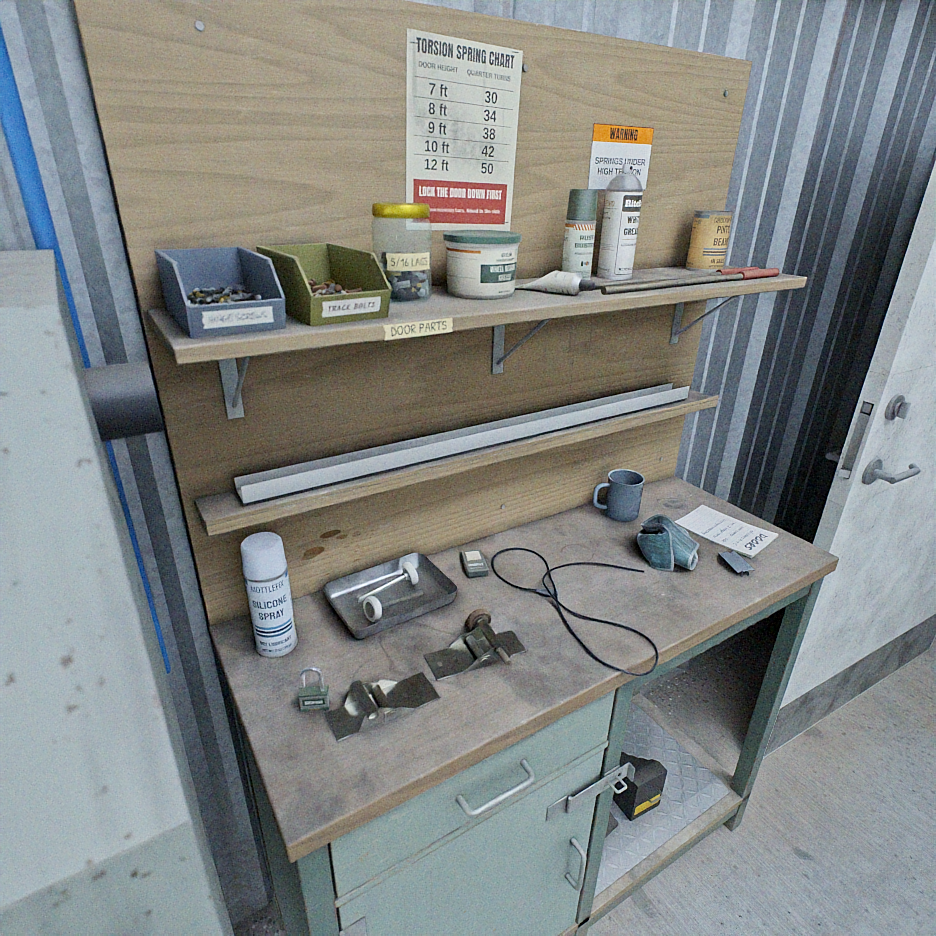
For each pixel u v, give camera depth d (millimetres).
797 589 1207
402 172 909
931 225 1166
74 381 414
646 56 1057
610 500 1374
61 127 727
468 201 983
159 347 826
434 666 958
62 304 529
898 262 1868
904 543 1715
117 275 803
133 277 786
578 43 980
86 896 377
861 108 1534
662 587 1158
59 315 417
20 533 385
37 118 725
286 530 1040
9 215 742
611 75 1035
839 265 1722
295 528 1047
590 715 987
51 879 362
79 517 401
